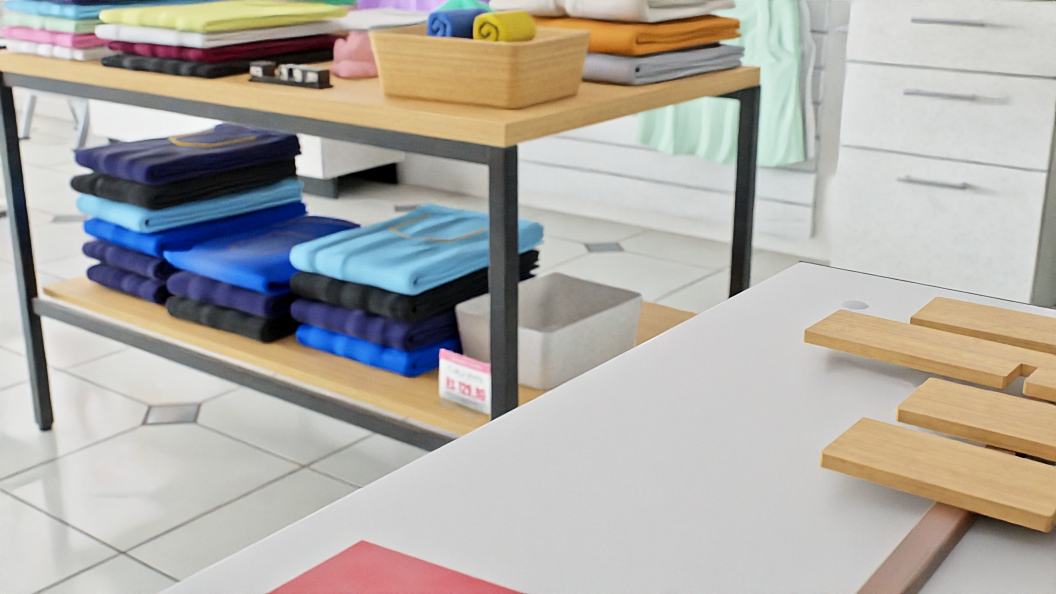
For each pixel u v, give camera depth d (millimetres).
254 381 1978
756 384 446
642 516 351
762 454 390
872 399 433
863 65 2830
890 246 2897
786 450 393
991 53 2650
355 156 4330
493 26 1655
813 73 3472
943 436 403
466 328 1926
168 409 2545
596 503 358
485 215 2173
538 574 320
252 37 1951
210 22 1862
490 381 1645
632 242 3790
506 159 1539
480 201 4296
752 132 2071
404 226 2136
